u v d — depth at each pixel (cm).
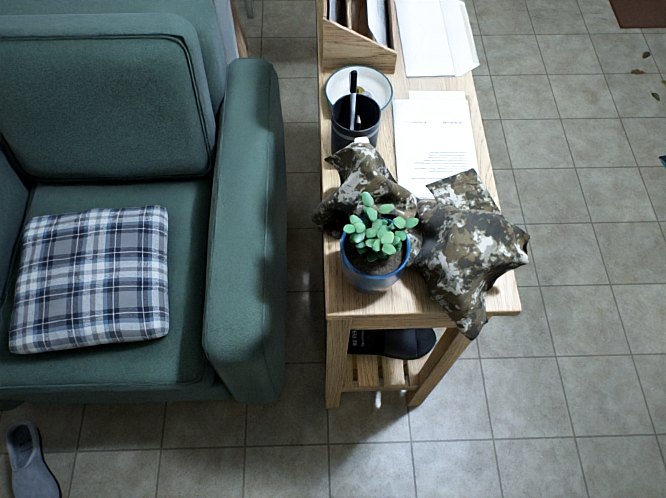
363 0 111.4
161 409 150.8
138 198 132.9
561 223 180.8
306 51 217.5
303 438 147.6
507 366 157.7
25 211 133.4
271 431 148.3
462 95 99.9
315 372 156.2
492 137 197.8
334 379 122.0
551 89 209.3
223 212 111.5
